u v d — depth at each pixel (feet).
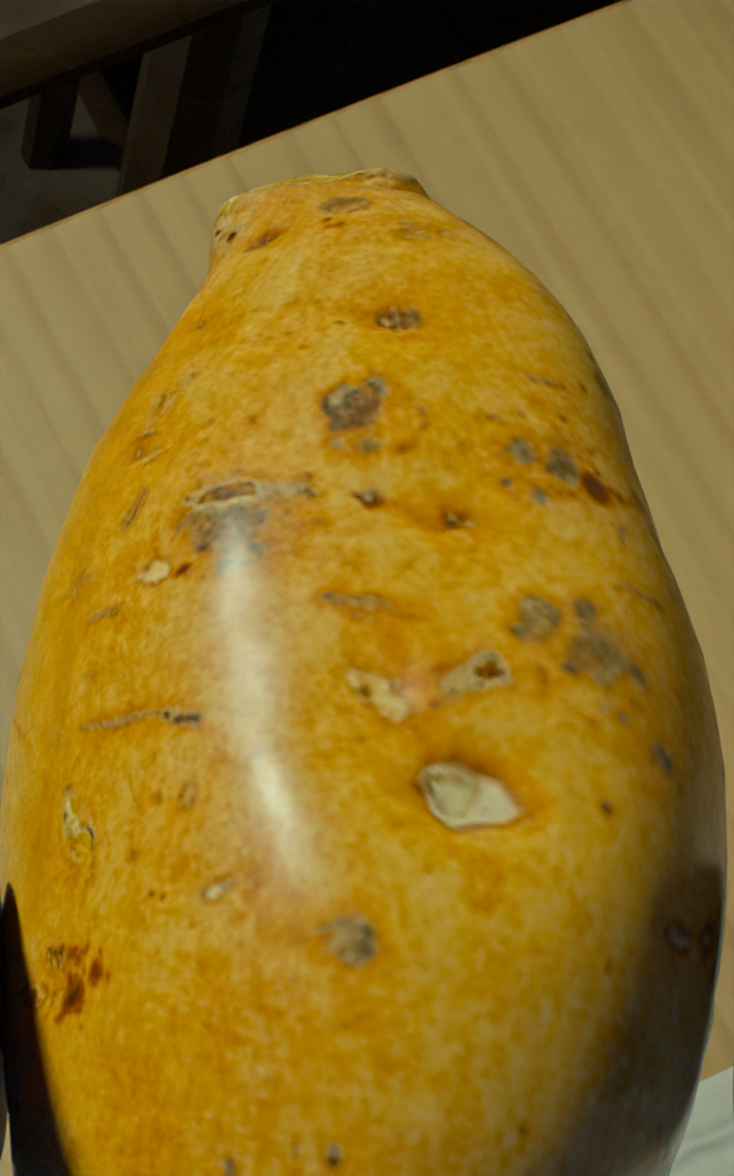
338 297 0.677
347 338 0.665
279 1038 0.575
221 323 0.689
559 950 0.588
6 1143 1.265
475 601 0.621
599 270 1.479
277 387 0.656
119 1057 0.592
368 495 0.636
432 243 0.695
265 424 0.649
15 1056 0.635
